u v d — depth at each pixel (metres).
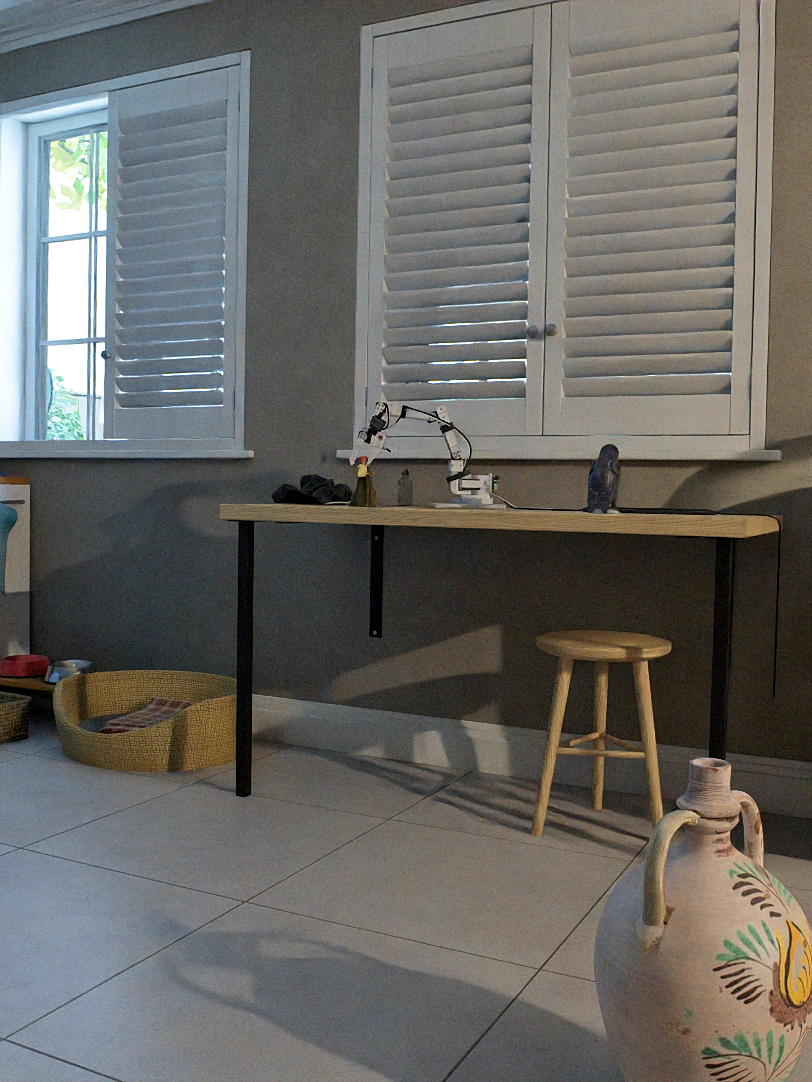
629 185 2.820
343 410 3.214
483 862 2.285
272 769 3.016
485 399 3.012
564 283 2.895
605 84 2.835
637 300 2.808
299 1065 1.455
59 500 3.746
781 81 2.619
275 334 3.316
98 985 1.679
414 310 3.094
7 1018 1.562
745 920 1.221
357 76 3.157
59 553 3.754
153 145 3.545
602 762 2.660
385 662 3.177
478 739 3.029
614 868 2.260
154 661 3.575
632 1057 1.266
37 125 4.035
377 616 3.177
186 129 3.453
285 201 3.284
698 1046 1.201
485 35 2.976
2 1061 1.442
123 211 3.602
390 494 3.151
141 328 3.553
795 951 1.225
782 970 1.207
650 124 2.795
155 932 1.886
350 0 3.159
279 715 3.332
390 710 3.174
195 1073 1.428
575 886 2.152
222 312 3.418
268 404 3.335
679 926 1.228
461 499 2.736
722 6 2.682
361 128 3.157
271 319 3.321
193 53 3.426
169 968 1.745
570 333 2.912
